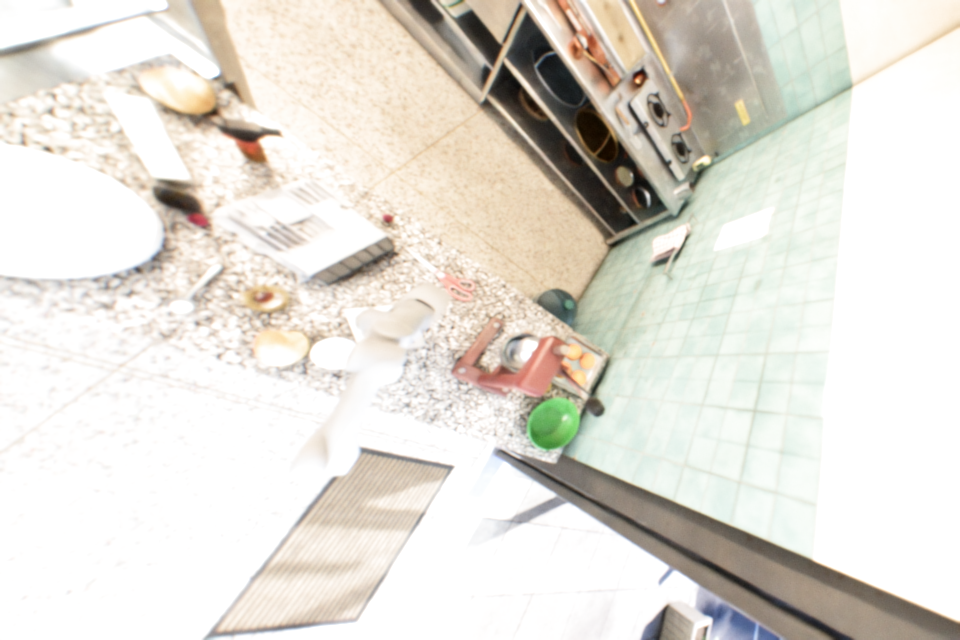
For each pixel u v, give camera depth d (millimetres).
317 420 1271
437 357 907
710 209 1809
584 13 1346
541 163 2134
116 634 934
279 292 670
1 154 461
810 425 717
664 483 870
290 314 697
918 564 488
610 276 2187
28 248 476
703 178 2211
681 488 828
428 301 738
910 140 1094
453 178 1708
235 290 642
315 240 711
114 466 946
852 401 693
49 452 876
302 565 1216
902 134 1141
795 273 1050
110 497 939
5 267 458
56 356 891
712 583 709
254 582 1128
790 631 581
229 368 1115
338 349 748
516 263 1957
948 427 565
